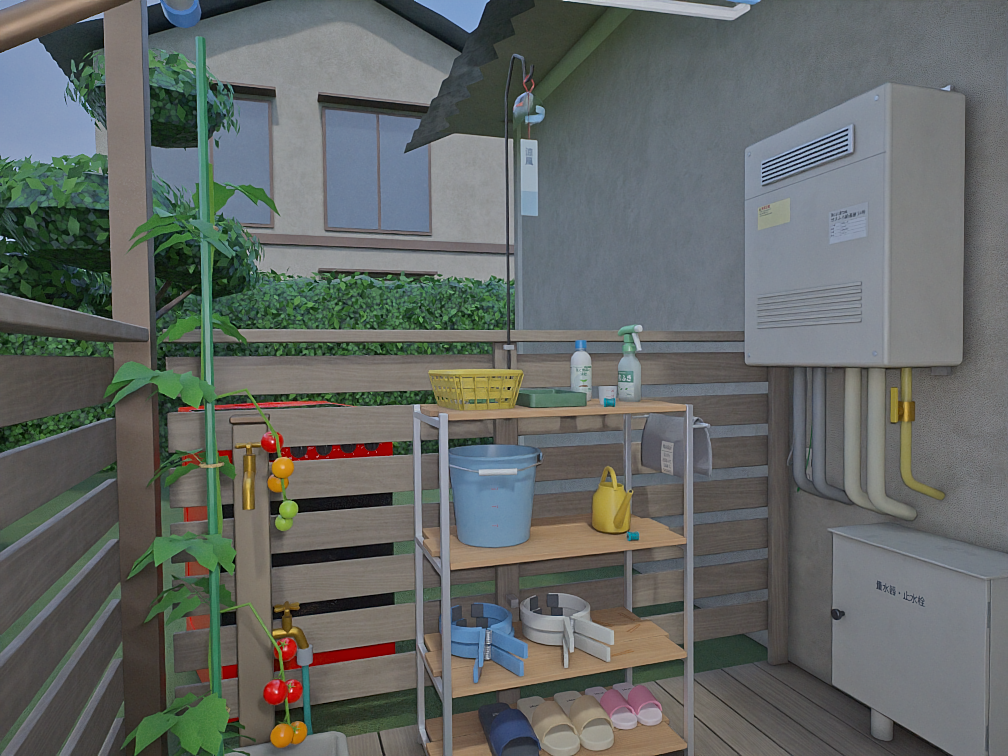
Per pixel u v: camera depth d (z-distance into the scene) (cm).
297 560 228.5
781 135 181.4
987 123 154.4
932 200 154.2
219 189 90.7
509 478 153.9
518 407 159.4
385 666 178.9
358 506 201.5
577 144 366.5
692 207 265.5
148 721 75.6
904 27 174.3
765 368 214.8
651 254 295.6
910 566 153.6
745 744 172.3
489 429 186.2
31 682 96.6
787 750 169.6
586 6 327.1
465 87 422.9
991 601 137.5
